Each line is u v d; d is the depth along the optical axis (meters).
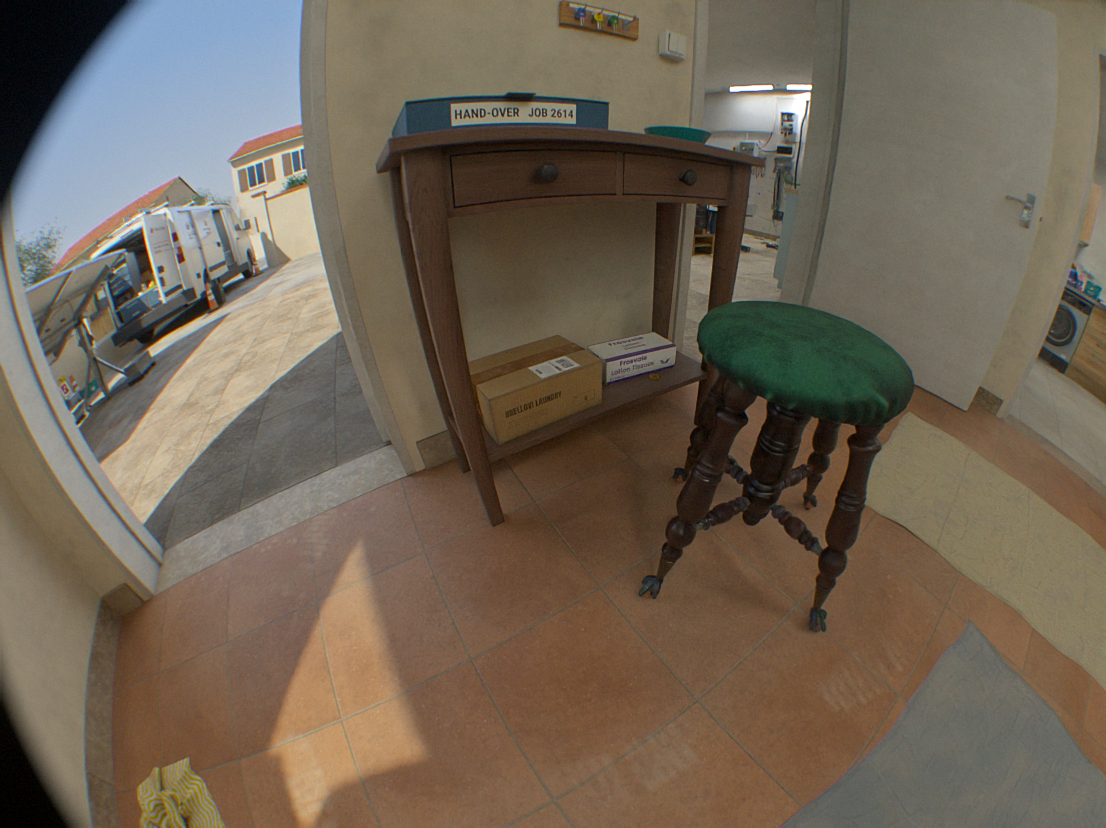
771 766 0.479
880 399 0.393
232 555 0.696
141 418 1.232
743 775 0.472
